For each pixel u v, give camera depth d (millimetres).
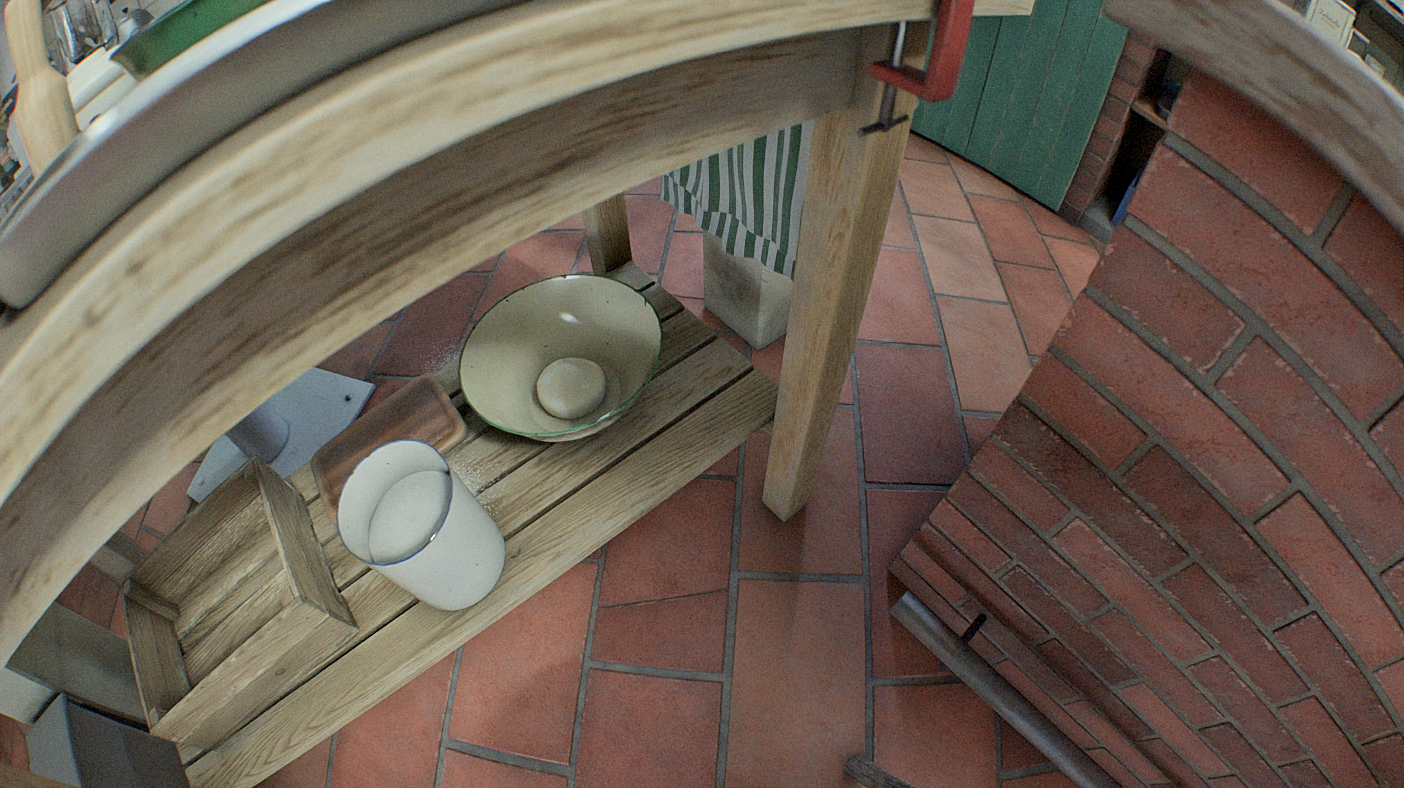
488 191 232
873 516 966
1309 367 232
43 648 269
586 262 1360
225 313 163
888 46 317
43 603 107
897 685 787
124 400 135
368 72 116
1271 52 95
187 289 100
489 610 596
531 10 139
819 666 807
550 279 773
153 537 815
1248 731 369
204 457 966
